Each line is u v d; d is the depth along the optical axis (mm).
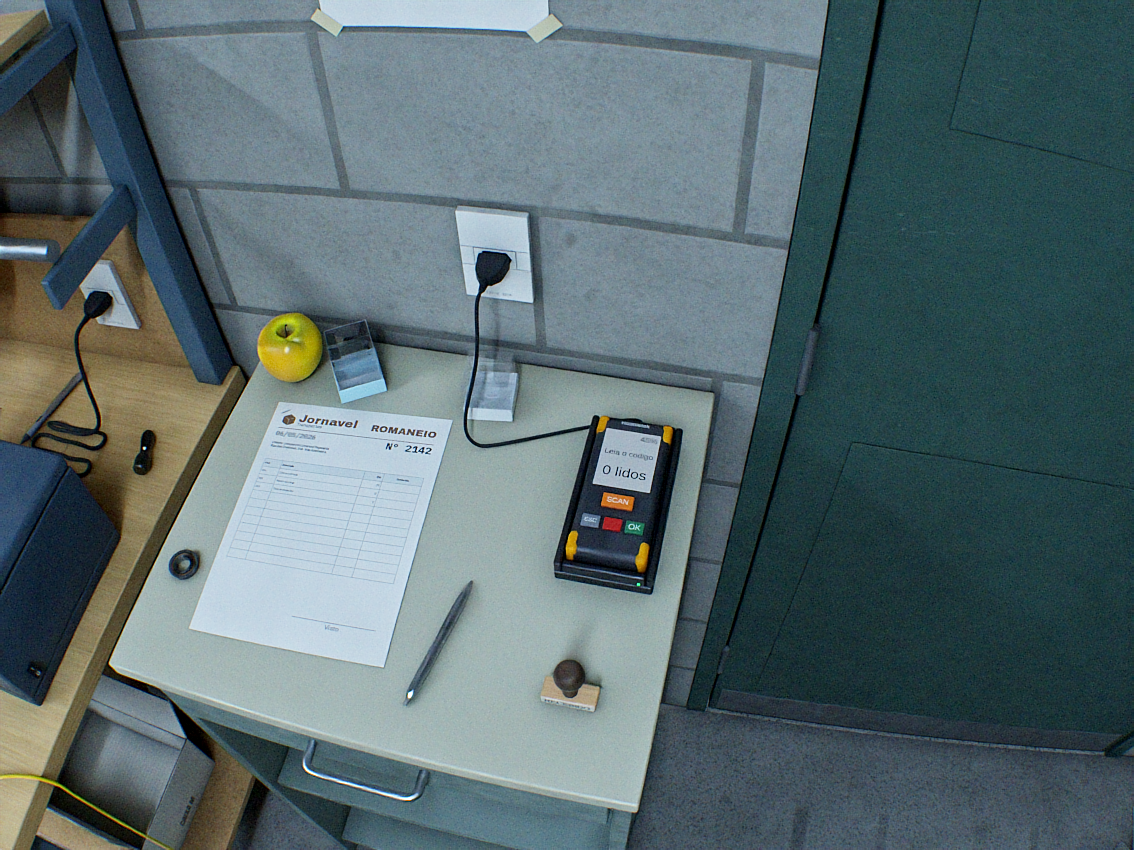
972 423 962
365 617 846
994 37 611
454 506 925
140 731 1474
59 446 1090
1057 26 584
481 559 885
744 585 1384
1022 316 826
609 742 764
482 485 940
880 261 824
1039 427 939
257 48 775
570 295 952
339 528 909
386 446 973
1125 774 1587
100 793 1413
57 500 865
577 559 850
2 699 860
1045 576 1157
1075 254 749
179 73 813
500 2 695
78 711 877
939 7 608
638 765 750
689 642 1532
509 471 950
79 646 907
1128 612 1184
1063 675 1375
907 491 1081
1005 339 855
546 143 805
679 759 1705
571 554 844
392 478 947
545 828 1161
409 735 772
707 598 1395
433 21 721
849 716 1665
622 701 789
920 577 1226
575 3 684
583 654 819
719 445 1092
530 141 807
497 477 946
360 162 867
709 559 1302
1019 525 1082
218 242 1003
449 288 984
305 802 1319
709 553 1289
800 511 1168
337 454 968
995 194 728
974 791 1612
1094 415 900
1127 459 939
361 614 848
